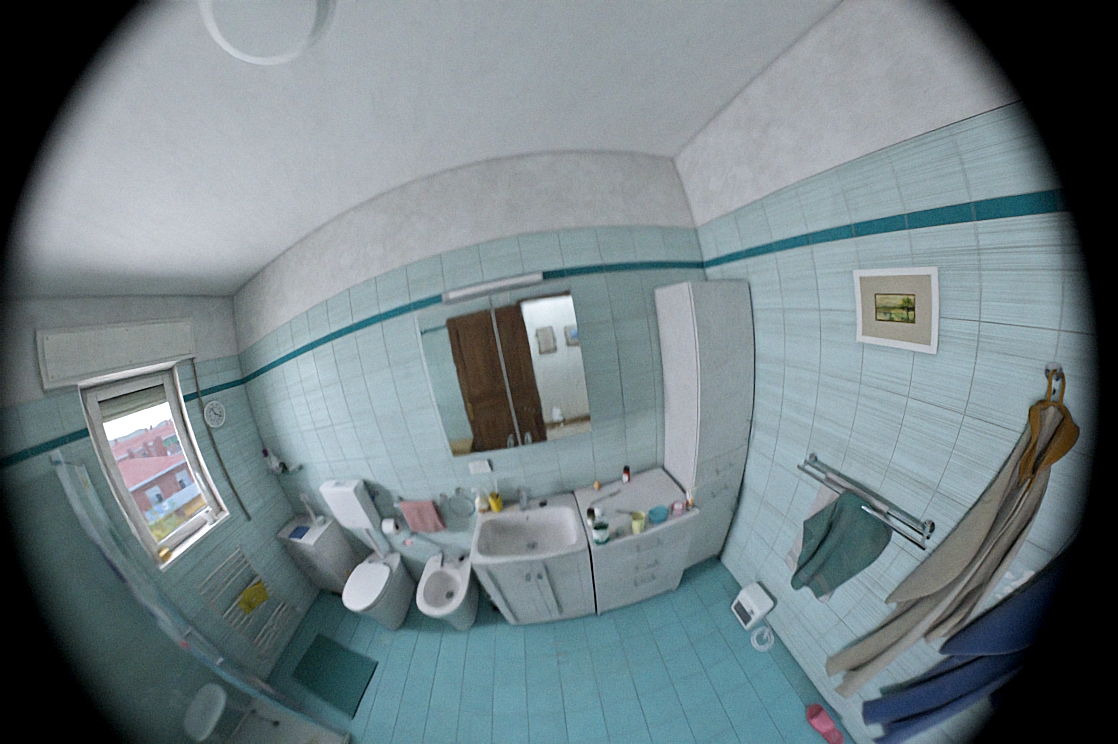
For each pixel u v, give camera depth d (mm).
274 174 400
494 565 987
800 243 529
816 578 414
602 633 1052
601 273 1192
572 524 1245
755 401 1023
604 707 555
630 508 1168
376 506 1390
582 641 1021
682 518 986
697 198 1026
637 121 737
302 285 1042
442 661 883
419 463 1337
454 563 1420
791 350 735
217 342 815
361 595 984
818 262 479
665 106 593
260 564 773
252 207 457
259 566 755
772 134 380
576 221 1126
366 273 1090
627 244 1162
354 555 1446
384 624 1025
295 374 1152
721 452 1074
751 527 1021
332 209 886
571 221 1125
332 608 1092
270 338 1073
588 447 1383
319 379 1179
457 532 1463
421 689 649
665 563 1080
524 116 700
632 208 1121
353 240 1032
